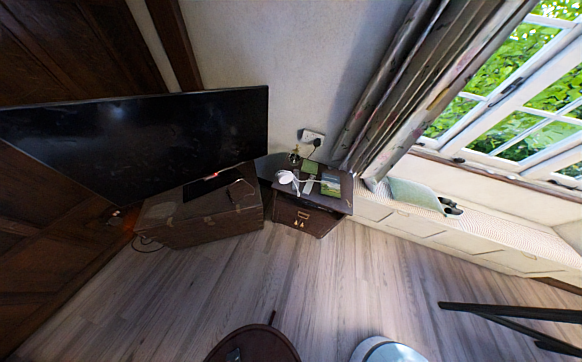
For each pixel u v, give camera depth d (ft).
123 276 3.112
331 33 1.939
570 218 3.619
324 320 3.106
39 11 1.700
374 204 3.790
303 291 3.387
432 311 3.488
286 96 2.724
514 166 3.357
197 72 2.855
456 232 3.597
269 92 2.769
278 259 3.756
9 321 2.210
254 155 3.415
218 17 2.187
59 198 2.297
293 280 3.501
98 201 2.758
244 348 1.552
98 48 2.189
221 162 2.945
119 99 1.525
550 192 3.240
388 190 3.781
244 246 3.845
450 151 3.417
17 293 2.184
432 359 2.949
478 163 3.480
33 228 2.128
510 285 4.167
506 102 2.561
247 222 3.516
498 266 4.066
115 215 2.969
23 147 1.360
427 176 3.996
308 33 2.008
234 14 2.105
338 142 2.831
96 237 2.907
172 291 3.066
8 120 1.224
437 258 4.392
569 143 2.793
